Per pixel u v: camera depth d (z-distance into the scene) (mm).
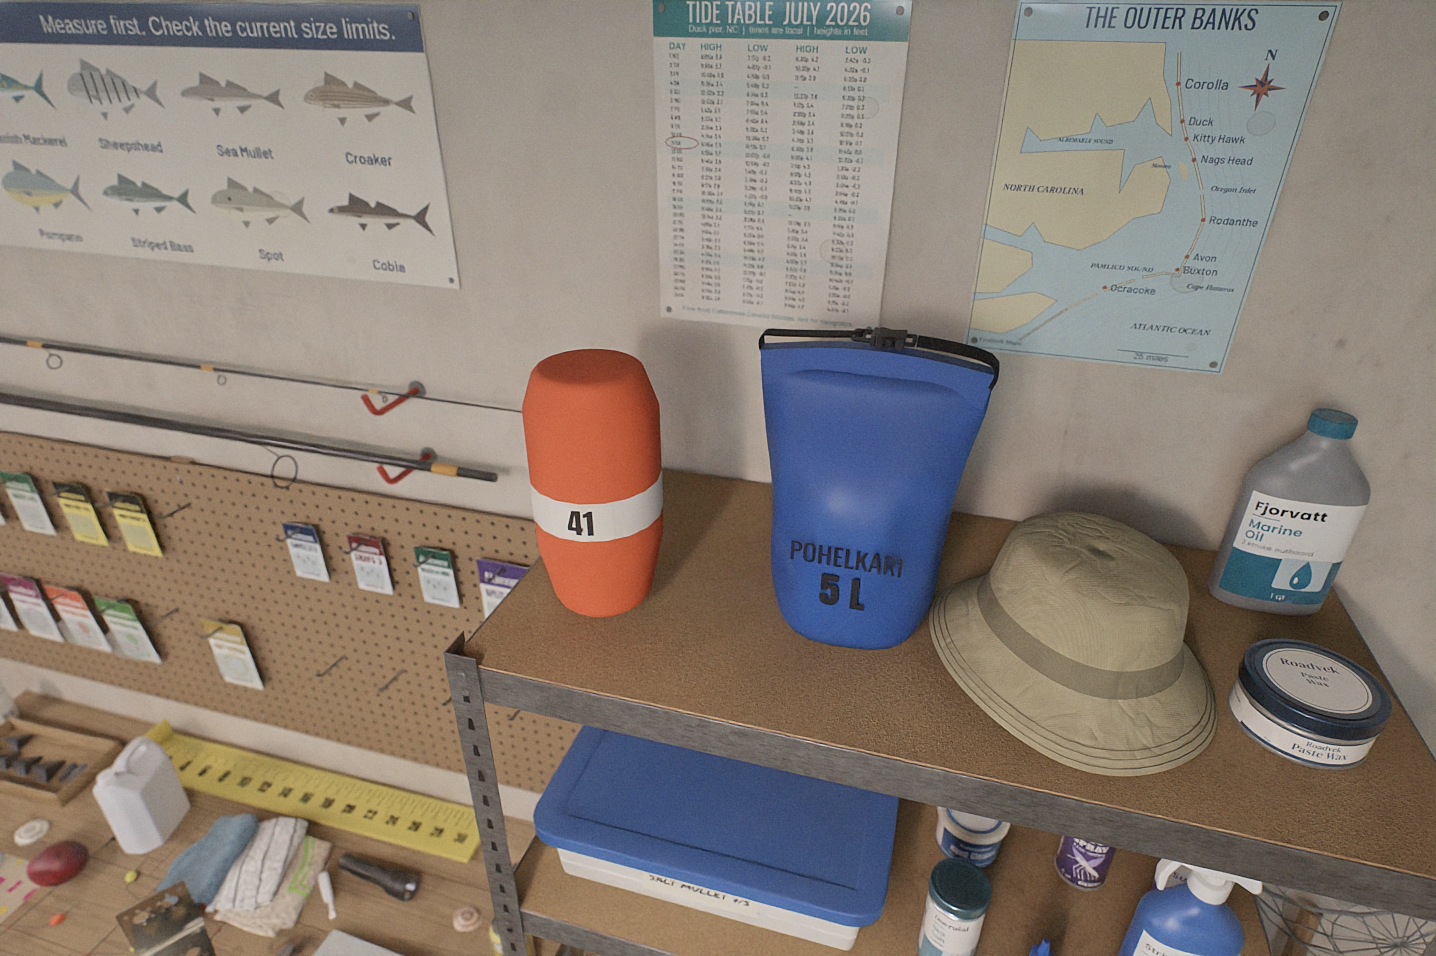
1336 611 906
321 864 1557
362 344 1227
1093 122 835
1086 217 878
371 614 1472
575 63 953
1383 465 916
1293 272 853
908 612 819
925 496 758
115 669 1790
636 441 744
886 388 764
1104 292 908
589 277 1075
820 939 955
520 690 809
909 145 897
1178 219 855
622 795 1013
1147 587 719
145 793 1560
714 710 764
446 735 1577
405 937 1461
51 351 1417
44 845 1615
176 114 1125
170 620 1649
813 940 961
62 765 1778
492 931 1351
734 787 1026
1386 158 787
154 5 1058
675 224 1005
